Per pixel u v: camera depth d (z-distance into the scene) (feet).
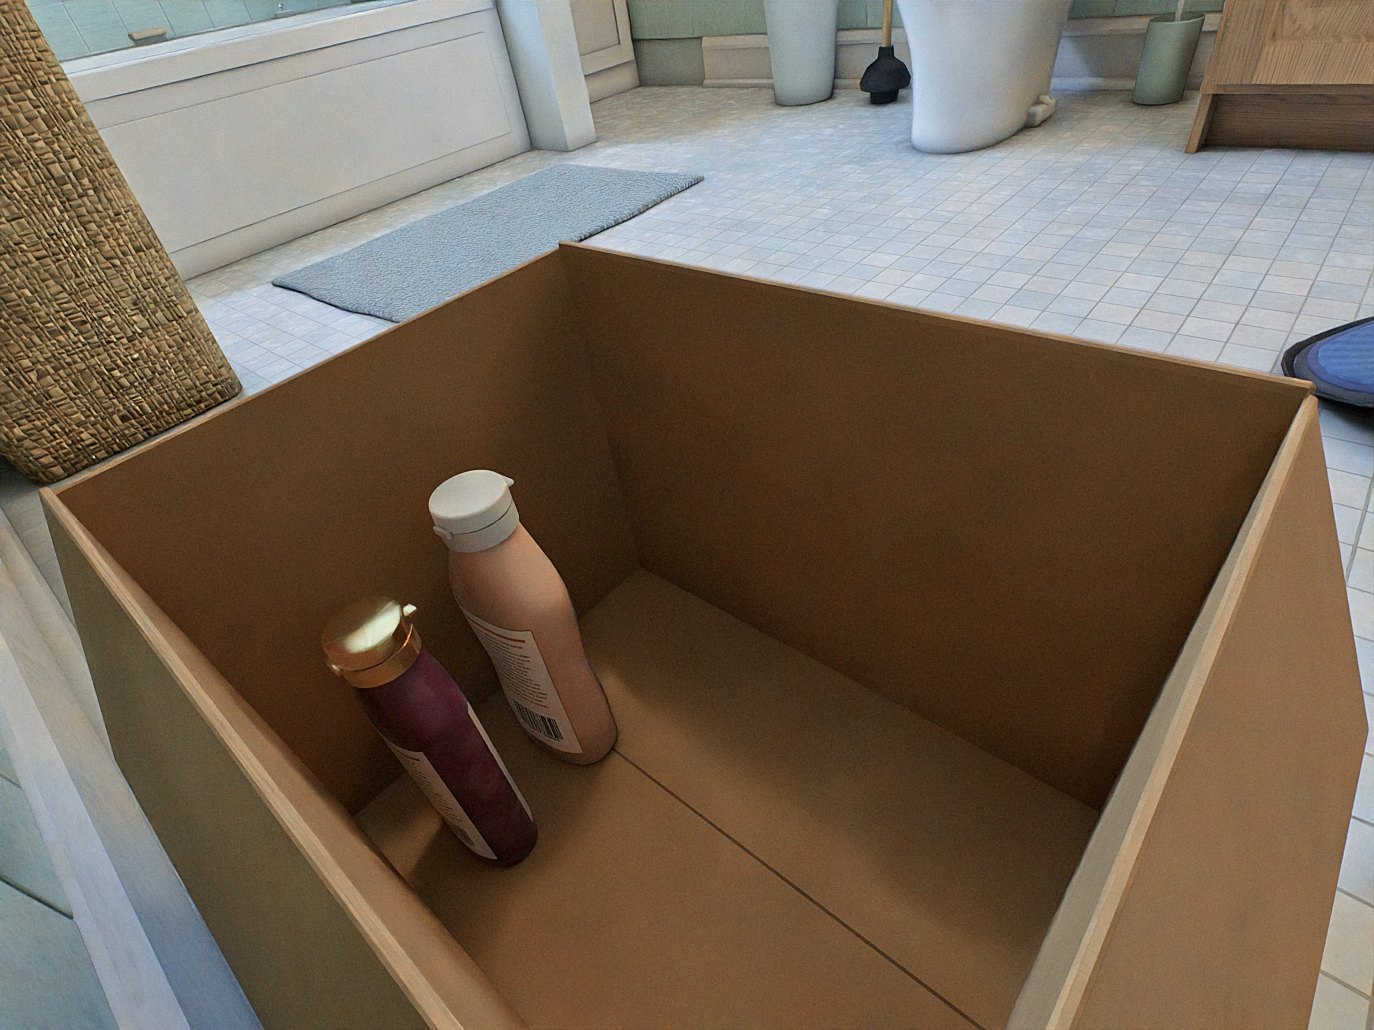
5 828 1.105
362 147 5.678
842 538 1.471
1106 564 1.095
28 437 2.972
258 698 1.373
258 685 1.363
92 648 1.045
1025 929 1.293
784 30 6.304
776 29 6.349
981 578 1.281
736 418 1.474
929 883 1.374
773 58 6.570
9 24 2.516
